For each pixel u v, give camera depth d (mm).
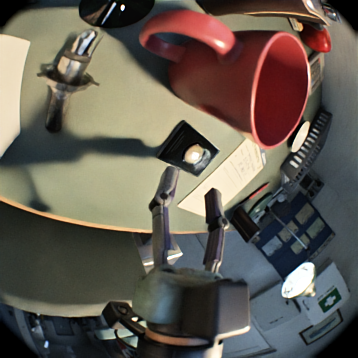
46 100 75
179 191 232
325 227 603
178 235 1594
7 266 53
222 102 70
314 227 668
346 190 453
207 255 94
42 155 100
